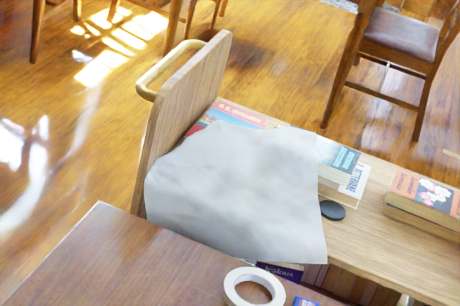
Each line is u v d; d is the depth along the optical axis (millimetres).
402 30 3501
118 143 2952
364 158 1727
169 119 1455
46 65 3340
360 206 1554
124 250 1327
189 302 1256
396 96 3950
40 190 2591
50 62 3372
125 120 3108
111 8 3828
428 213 1519
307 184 1543
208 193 1461
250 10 4493
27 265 2275
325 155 1575
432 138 3638
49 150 2802
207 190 1470
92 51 3559
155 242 1365
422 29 3580
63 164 2749
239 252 1446
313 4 4847
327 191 1550
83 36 3670
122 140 2976
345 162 1570
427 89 3415
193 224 1460
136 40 3774
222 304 1271
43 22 3695
